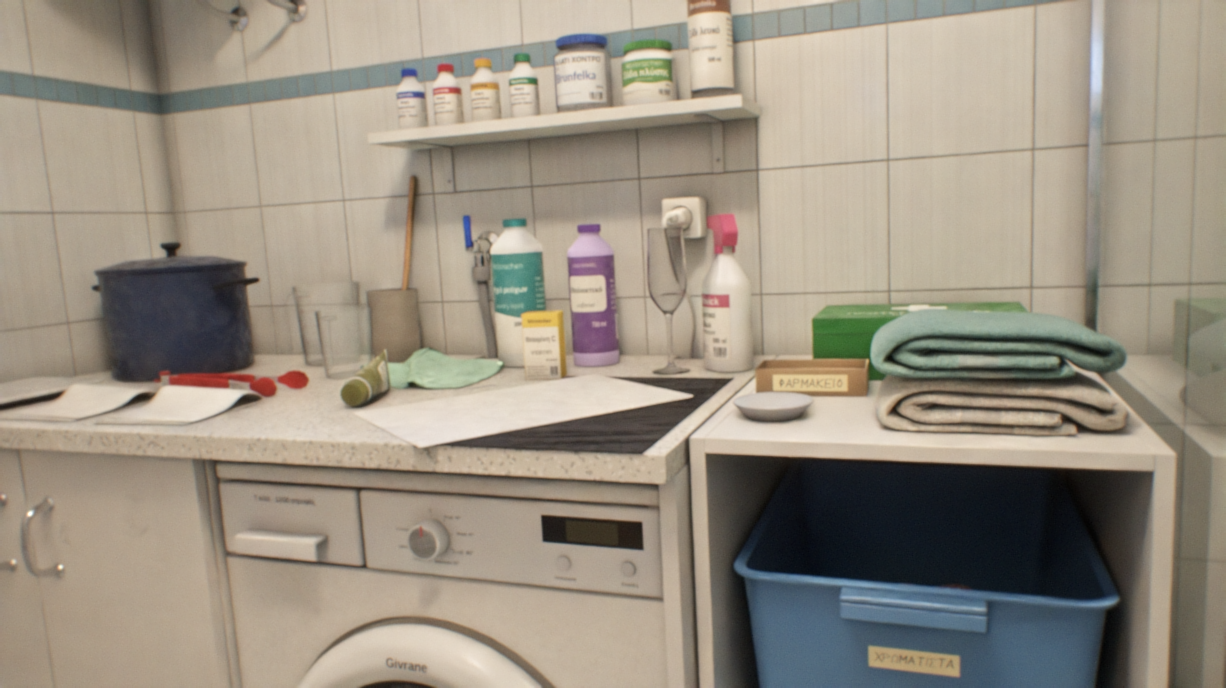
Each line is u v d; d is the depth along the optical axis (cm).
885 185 132.5
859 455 84.2
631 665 94.5
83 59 162.0
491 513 97.3
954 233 130.2
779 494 120.8
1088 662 84.9
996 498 127.8
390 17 157.2
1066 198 124.4
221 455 103.1
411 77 148.3
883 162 132.1
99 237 165.1
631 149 145.4
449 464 92.3
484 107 142.8
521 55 140.3
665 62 131.8
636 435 91.4
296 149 168.4
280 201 171.5
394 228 163.5
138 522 113.1
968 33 125.5
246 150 172.5
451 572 100.3
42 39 154.6
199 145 176.3
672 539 88.0
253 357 163.0
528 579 96.9
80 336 161.4
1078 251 124.9
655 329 148.7
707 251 143.5
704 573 91.7
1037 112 124.0
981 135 126.9
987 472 128.0
